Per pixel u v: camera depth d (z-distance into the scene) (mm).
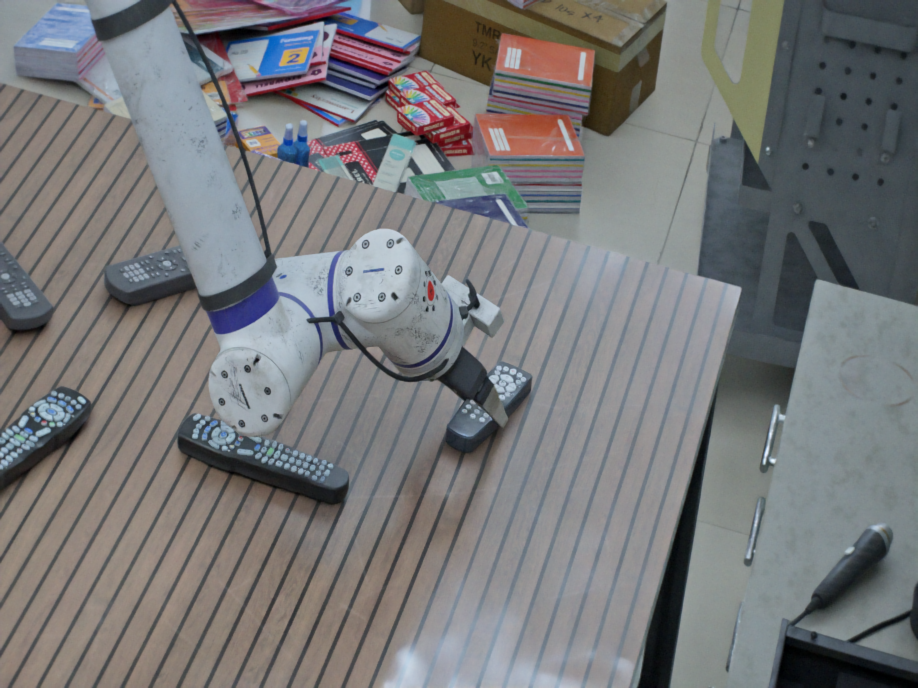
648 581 3382
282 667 3173
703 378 3737
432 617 3276
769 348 5081
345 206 3958
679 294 3892
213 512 3377
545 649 3257
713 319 3853
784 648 3170
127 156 3987
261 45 5938
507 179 5504
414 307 3302
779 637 3132
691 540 4052
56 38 5799
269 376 3211
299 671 3171
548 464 3541
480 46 6001
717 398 5218
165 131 3159
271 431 3246
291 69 5832
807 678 3179
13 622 3173
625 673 3242
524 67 5743
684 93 6118
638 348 3773
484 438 3554
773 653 3273
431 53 6070
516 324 3780
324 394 3596
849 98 4892
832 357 3780
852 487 3552
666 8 6024
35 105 4063
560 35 5892
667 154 5901
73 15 5888
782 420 3836
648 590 3368
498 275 3869
